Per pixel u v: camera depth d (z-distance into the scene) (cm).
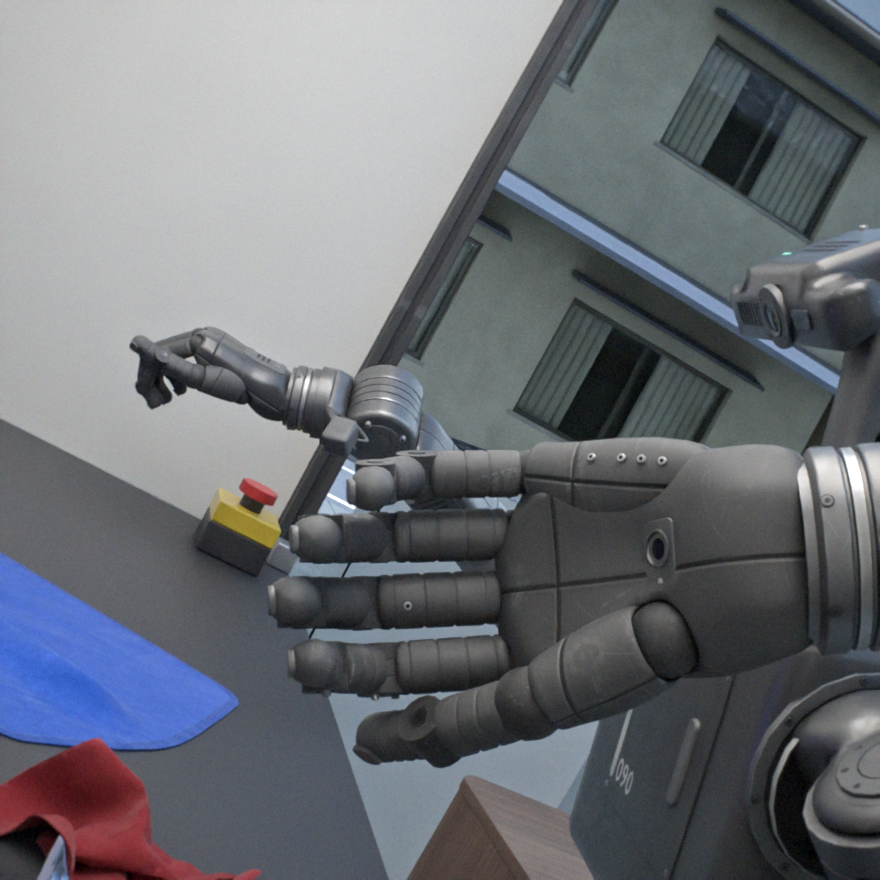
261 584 128.6
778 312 77.1
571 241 1096.4
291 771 83.3
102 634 88.7
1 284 133.8
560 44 139.1
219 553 128.9
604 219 1099.0
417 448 119.2
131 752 72.5
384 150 139.6
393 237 141.4
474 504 124.3
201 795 72.0
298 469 143.7
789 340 77.2
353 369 143.0
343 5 136.0
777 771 66.1
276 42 135.2
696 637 36.5
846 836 57.1
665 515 37.6
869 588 34.3
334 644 39.0
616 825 85.1
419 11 137.7
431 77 139.2
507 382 1106.3
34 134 131.8
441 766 40.4
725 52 1112.3
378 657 40.3
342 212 139.8
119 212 135.0
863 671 66.9
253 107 136.0
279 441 142.7
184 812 68.6
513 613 40.9
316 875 69.8
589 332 1131.6
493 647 41.1
